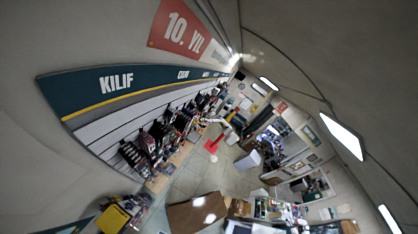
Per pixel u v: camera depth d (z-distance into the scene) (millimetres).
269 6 186
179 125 754
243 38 674
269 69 1111
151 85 332
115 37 112
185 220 873
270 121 2785
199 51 469
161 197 1229
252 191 2143
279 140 4331
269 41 453
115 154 298
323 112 641
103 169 251
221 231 1066
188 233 714
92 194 178
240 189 2160
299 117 1662
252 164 2335
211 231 1022
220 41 603
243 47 942
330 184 1017
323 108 594
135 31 144
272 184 2666
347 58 108
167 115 589
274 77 1319
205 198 1325
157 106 466
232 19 401
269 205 1204
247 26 434
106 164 267
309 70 383
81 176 128
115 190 400
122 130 295
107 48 112
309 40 204
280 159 3349
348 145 398
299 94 981
